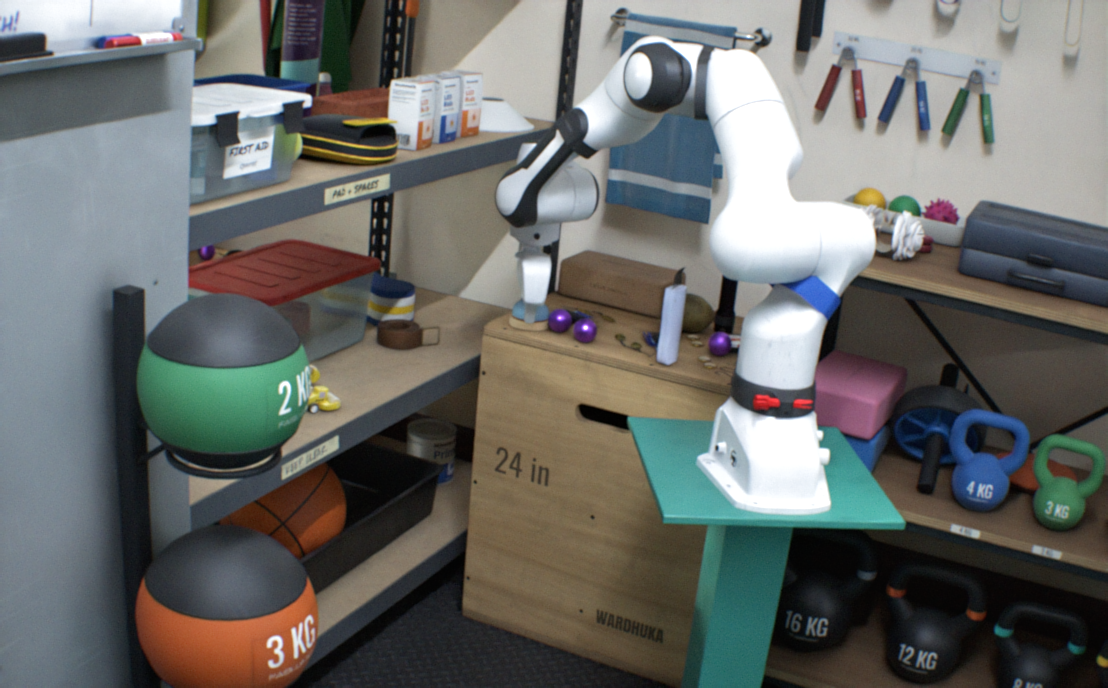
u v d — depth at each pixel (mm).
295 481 2239
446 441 2756
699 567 2259
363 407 2168
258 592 1380
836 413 2147
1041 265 1942
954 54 2253
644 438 1890
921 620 2205
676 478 1764
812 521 1673
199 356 1270
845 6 2326
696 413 2184
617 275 2476
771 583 1838
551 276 2683
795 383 1730
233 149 1705
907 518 2064
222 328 1287
